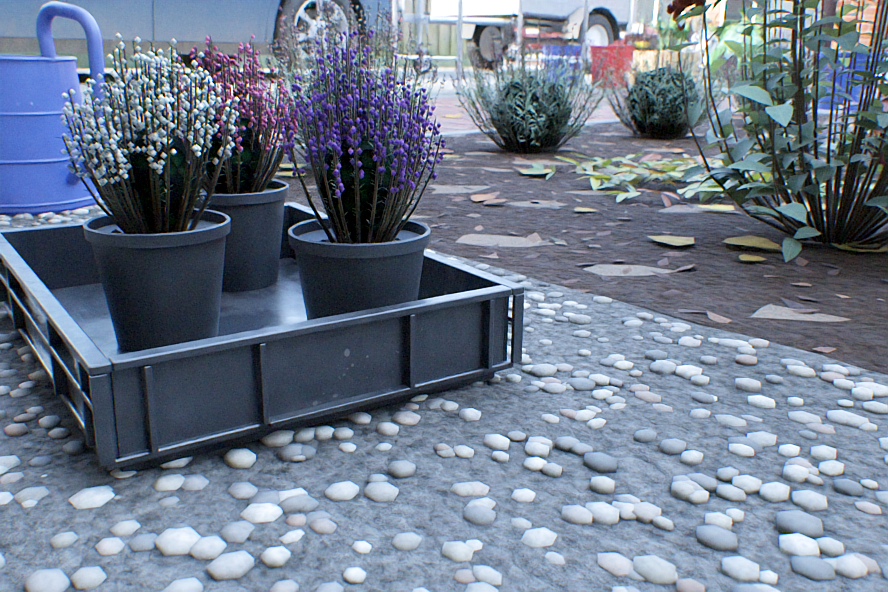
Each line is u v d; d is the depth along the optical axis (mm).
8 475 488
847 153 1180
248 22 5340
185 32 5094
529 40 8411
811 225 1107
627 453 530
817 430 561
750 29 1162
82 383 480
